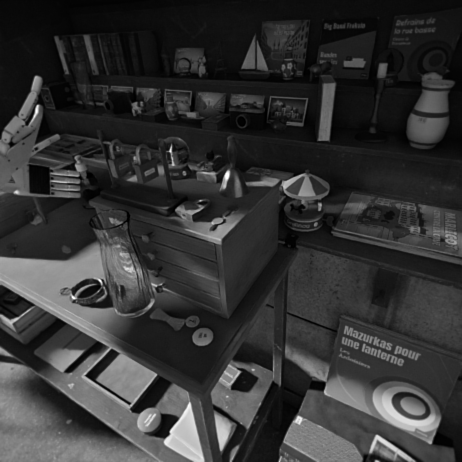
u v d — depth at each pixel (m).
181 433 0.999
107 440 1.298
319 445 0.825
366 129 1.063
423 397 0.925
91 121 1.464
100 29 1.588
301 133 1.070
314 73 1.091
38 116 0.661
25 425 1.369
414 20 0.981
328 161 1.003
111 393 1.125
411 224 0.791
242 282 0.643
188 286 0.636
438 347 0.876
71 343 1.306
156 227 0.590
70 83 1.660
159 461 0.953
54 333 1.367
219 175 0.687
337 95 1.057
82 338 1.324
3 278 0.767
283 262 0.758
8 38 1.443
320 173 1.035
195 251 0.568
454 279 0.659
